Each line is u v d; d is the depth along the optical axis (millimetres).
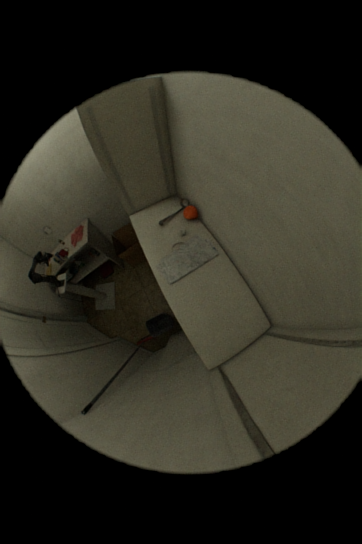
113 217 1358
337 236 87
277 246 242
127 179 411
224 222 403
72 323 1162
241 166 194
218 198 350
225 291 456
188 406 221
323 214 98
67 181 544
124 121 147
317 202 98
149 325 1316
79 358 567
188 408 211
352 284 73
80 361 541
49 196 480
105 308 1607
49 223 697
